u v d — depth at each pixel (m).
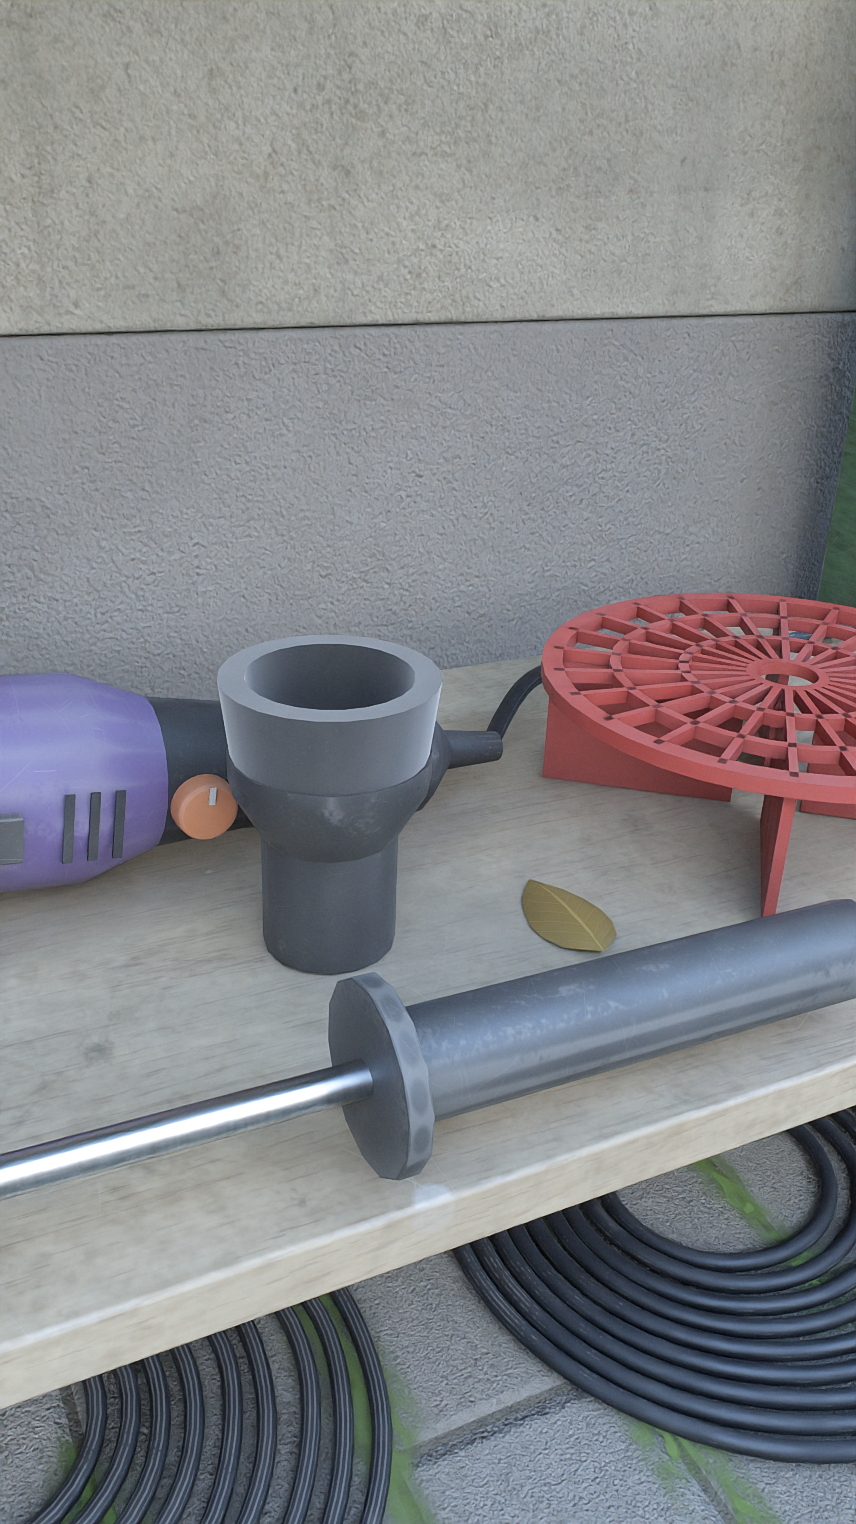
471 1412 0.488
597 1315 0.521
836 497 0.721
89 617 0.599
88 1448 0.461
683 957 0.356
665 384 0.685
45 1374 0.294
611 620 0.553
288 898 0.404
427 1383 0.498
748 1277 0.541
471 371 0.633
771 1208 0.586
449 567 0.673
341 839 0.384
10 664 0.592
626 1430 0.483
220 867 0.471
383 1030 0.309
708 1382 0.495
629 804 0.527
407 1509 0.453
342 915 0.404
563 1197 0.351
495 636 0.704
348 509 0.634
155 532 0.596
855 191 0.688
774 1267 0.556
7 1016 0.389
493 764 0.555
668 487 0.714
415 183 0.582
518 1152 0.346
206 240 0.553
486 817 0.512
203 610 0.623
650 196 0.636
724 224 0.661
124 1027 0.387
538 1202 0.347
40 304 0.535
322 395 0.604
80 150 0.518
